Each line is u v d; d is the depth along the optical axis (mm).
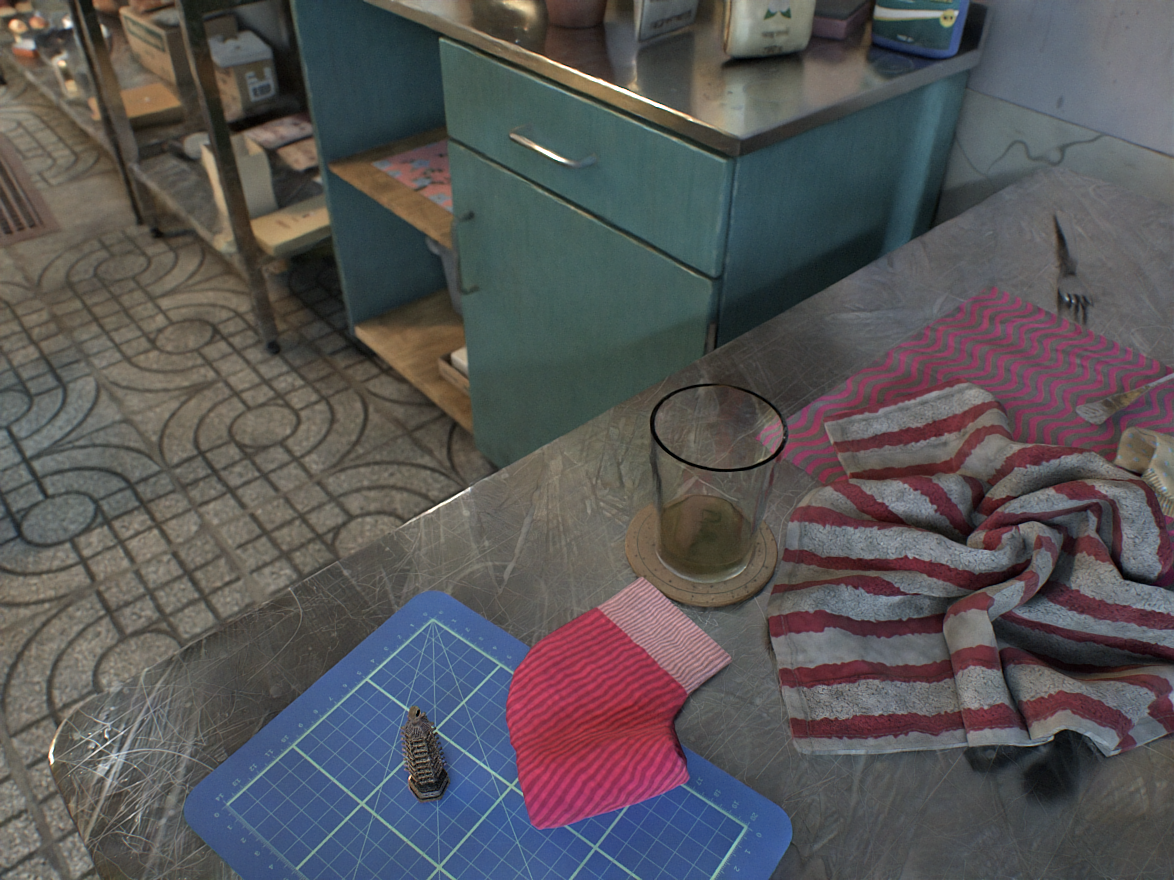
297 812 431
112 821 429
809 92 979
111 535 1580
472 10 1201
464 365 1736
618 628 512
